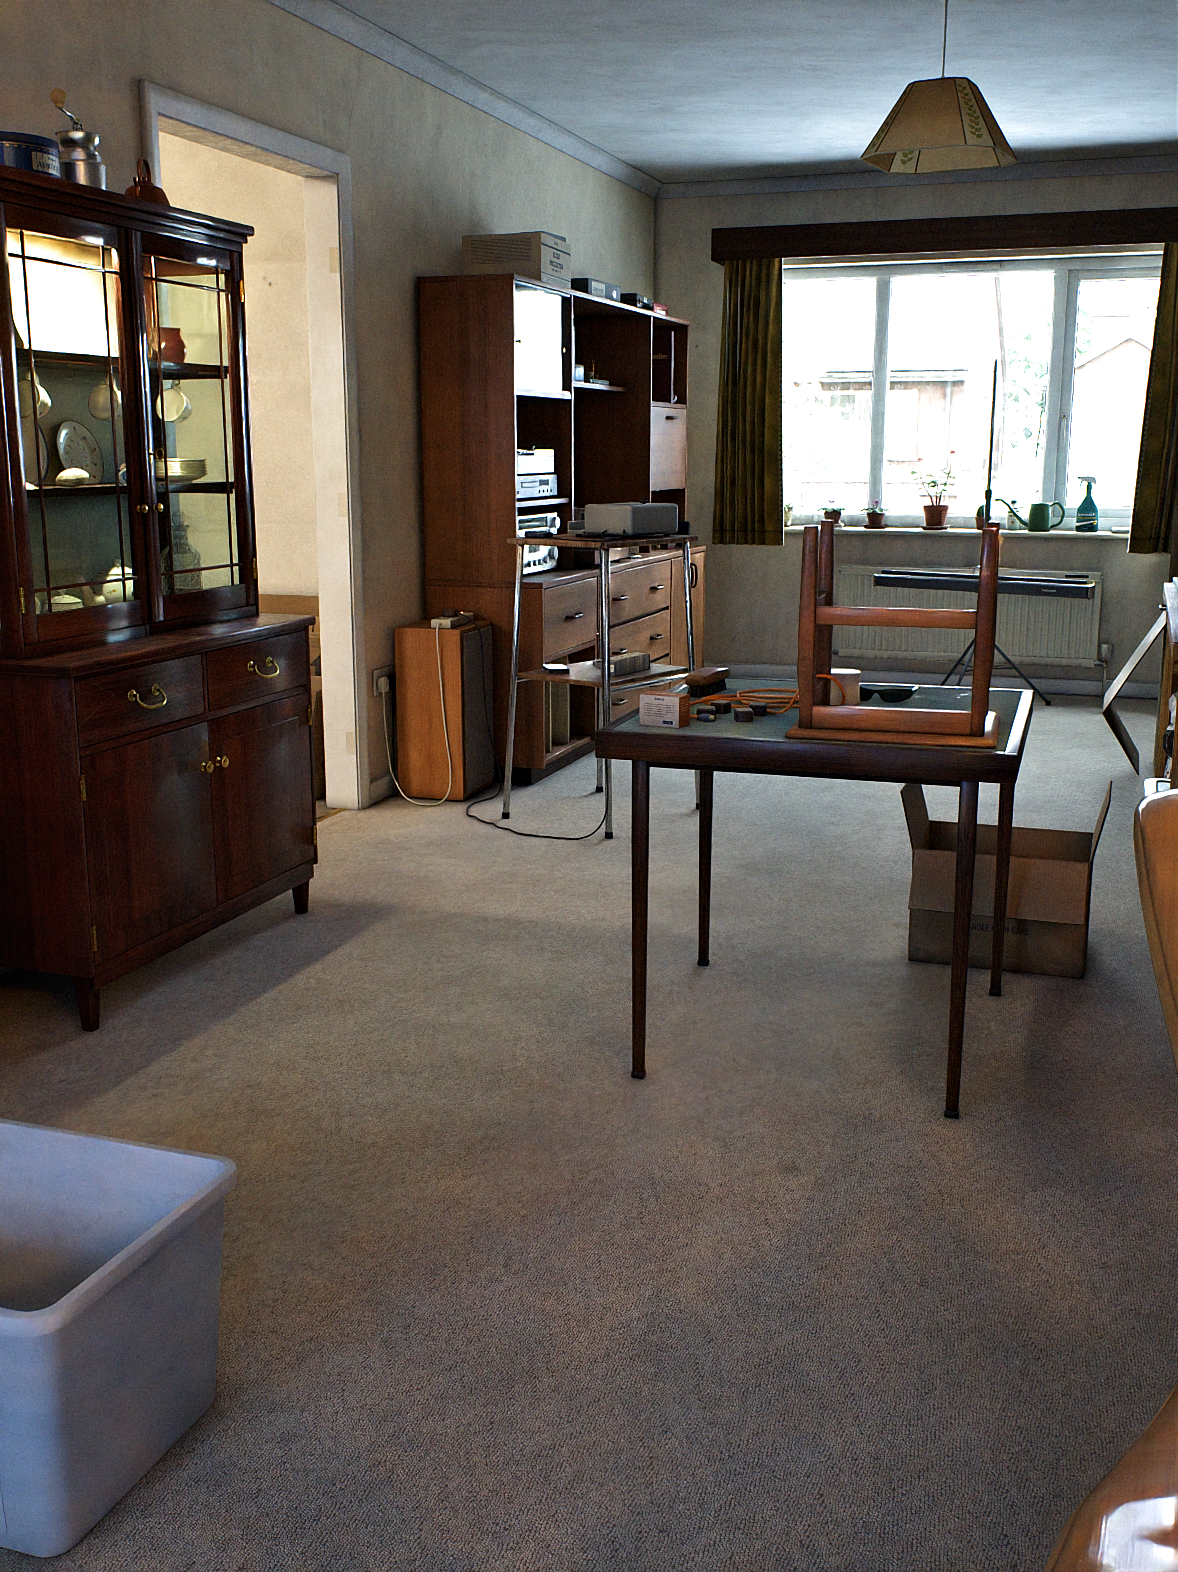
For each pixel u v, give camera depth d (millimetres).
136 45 3828
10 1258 2092
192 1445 1905
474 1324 2168
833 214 7579
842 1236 2410
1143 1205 2508
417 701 5318
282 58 4462
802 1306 2213
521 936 3886
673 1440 1915
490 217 5930
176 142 5773
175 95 3965
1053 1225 2444
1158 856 631
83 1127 2795
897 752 2699
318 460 5020
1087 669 7621
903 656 7842
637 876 2924
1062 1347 2113
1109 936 3885
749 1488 1827
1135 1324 2168
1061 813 5189
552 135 6413
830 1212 2485
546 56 5235
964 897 2742
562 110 6076
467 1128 2791
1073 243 7042
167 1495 1814
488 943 3831
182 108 4003
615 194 7272
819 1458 1881
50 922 3198
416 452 5469
